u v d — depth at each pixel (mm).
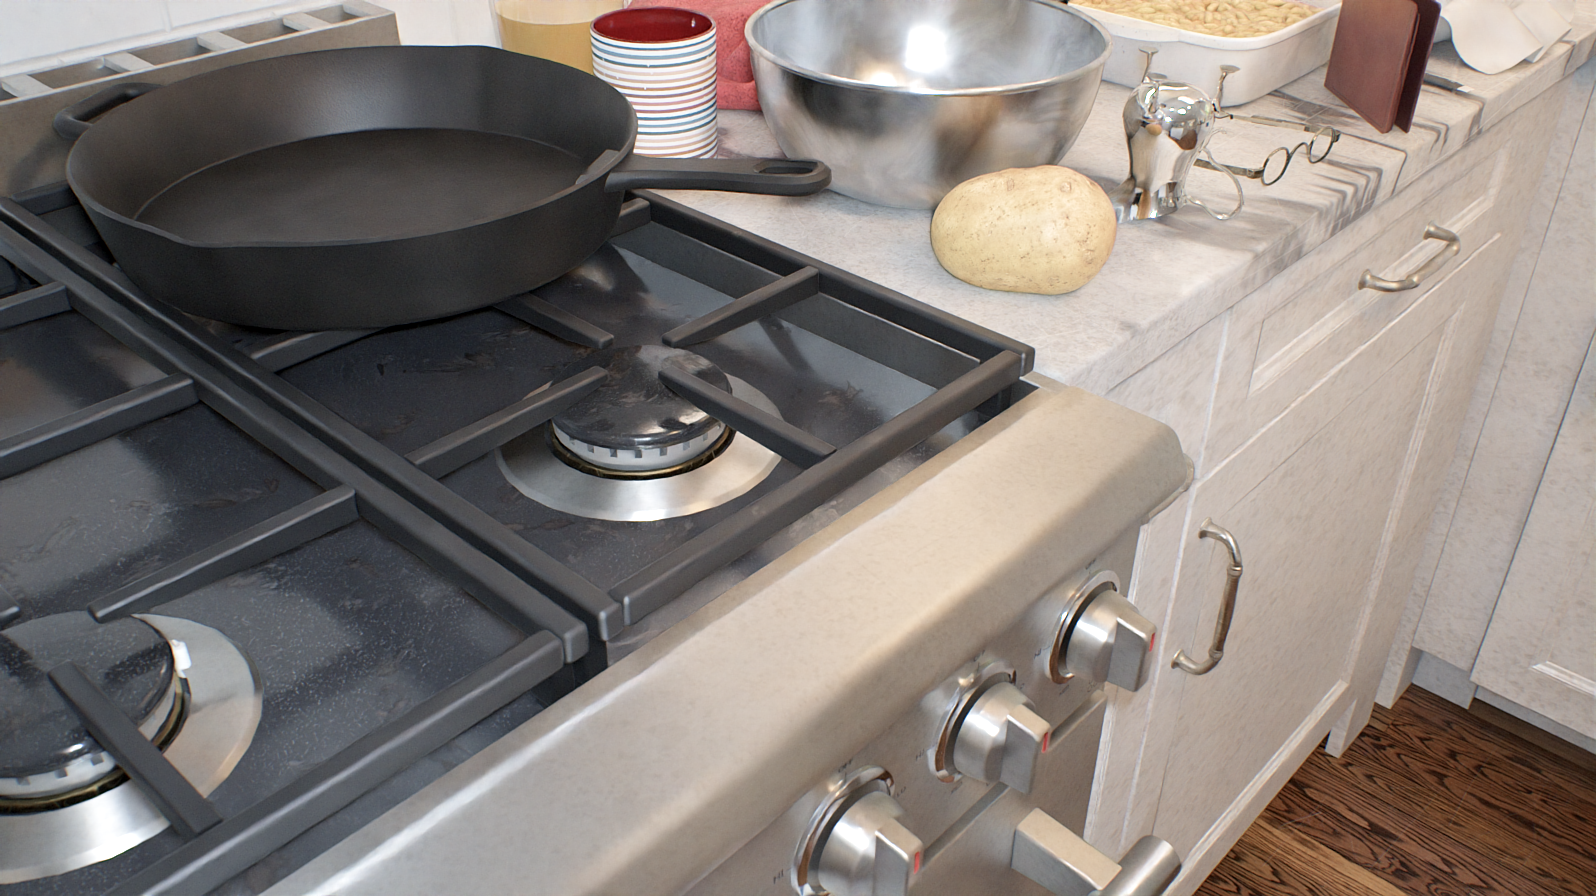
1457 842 1646
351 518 602
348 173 878
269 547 576
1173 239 875
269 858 495
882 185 866
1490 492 1621
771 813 508
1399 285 1081
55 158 879
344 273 687
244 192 850
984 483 647
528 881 452
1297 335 1055
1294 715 1515
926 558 599
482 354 801
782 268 806
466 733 548
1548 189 1449
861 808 583
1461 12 1153
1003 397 733
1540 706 1662
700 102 922
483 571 554
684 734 509
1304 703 1529
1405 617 1763
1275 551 1227
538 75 915
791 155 903
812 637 555
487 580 550
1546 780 1731
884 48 1022
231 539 569
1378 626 1626
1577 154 1417
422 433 730
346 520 601
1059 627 691
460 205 839
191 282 698
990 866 753
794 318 835
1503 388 1563
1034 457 666
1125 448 674
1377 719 1817
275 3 1007
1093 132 1031
